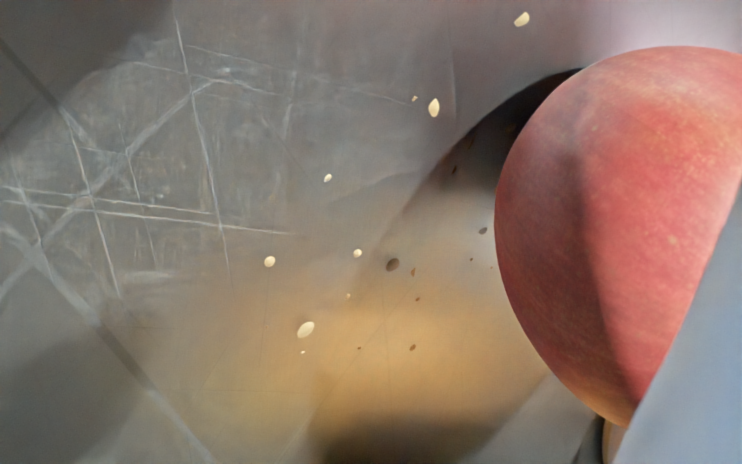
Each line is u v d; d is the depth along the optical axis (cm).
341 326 31.9
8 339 27.2
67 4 24.3
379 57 28.6
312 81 28.0
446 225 32.0
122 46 25.3
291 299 30.6
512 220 29.5
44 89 24.9
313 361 32.0
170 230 27.9
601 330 27.9
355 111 28.9
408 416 34.7
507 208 29.7
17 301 26.8
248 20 26.4
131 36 25.3
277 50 27.1
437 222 31.8
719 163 27.2
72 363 28.3
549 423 38.0
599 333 27.9
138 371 29.3
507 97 31.0
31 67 24.5
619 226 27.5
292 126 28.3
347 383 32.9
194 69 26.3
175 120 26.7
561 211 28.3
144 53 25.6
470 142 31.1
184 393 30.3
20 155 25.3
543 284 28.6
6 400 27.9
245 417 31.7
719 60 29.0
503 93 30.9
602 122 28.4
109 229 27.1
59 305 27.4
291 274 30.3
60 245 26.7
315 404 32.7
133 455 30.5
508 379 36.1
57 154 25.7
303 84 27.9
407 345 33.4
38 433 28.7
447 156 31.0
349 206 30.2
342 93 28.5
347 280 31.2
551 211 28.5
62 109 25.3
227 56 26.6
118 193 26.8
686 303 27.2
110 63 25.3
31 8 24.0
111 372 29.0
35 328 27.4
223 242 28.8
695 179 27.2
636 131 27.9
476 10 29.3
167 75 26.1
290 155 28.6
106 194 26.7
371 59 28.5
